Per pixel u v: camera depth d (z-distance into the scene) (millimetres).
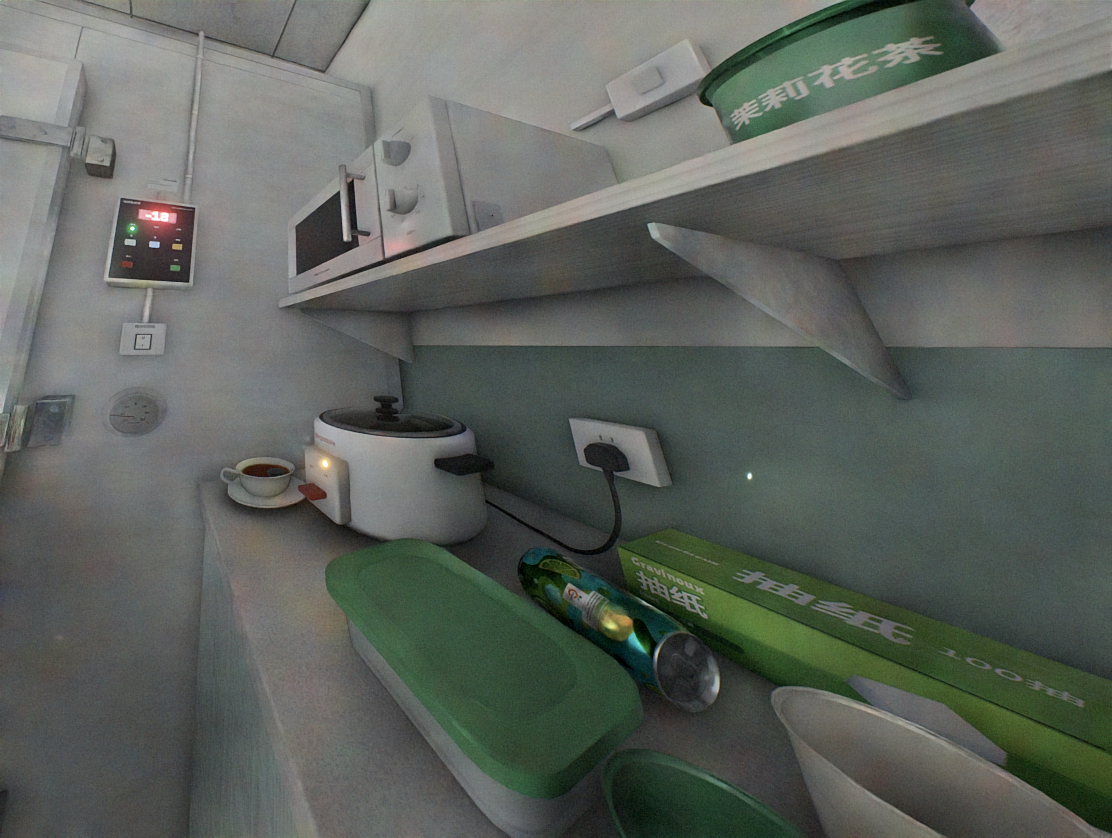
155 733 554
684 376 427
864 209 215
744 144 174
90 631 564
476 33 789
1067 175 171
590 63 562
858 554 314
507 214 397
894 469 303
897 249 301
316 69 1584
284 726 233
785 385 359
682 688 248
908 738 175
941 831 166
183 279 712
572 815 190
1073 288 250
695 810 154
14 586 550
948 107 129
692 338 424
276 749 232
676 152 455
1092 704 201
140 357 707
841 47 170
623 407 479
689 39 455
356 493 453
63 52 848
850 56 167
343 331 821
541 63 639
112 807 516
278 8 1294
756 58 195
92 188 775
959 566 275
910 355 302
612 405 490
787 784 204
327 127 1070
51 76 730
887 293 314
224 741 397
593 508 498
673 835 153
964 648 238
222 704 419
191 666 593
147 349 681
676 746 223
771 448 363
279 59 1526
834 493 328
